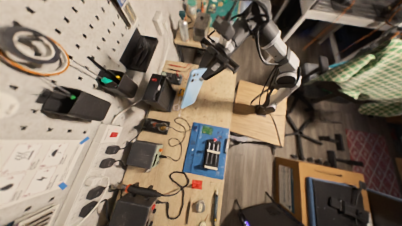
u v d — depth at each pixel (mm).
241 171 1262
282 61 323
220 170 573
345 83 761
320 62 940
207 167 534
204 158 580
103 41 330
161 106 549
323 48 1851
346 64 686
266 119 728
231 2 1001
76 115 243
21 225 215
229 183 1223
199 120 651
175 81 684
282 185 1132
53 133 257
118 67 401
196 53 1741
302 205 900
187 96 335
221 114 666
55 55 201
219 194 544
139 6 465
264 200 1185
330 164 1263
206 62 298
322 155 1338
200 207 511
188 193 542
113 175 500
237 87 819
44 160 249
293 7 1769
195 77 285
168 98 613
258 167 1279
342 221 815
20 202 224
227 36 220
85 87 306
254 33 271
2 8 168
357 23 1038
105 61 348
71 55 263
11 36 155
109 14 332
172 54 907
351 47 1878
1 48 164
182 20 705
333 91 922
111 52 362
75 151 310
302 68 1193
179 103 679
